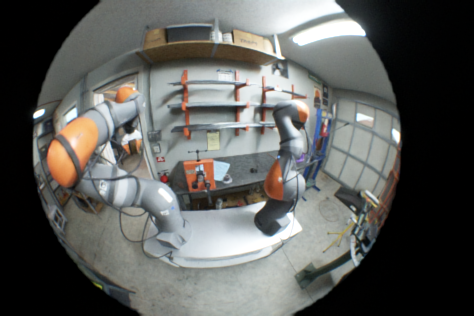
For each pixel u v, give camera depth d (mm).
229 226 595
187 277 492
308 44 513
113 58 597
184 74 912
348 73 469
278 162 472
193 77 968
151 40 491
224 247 446
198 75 970
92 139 141
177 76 929
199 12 383
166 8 257
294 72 1122
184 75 916
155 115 1020
